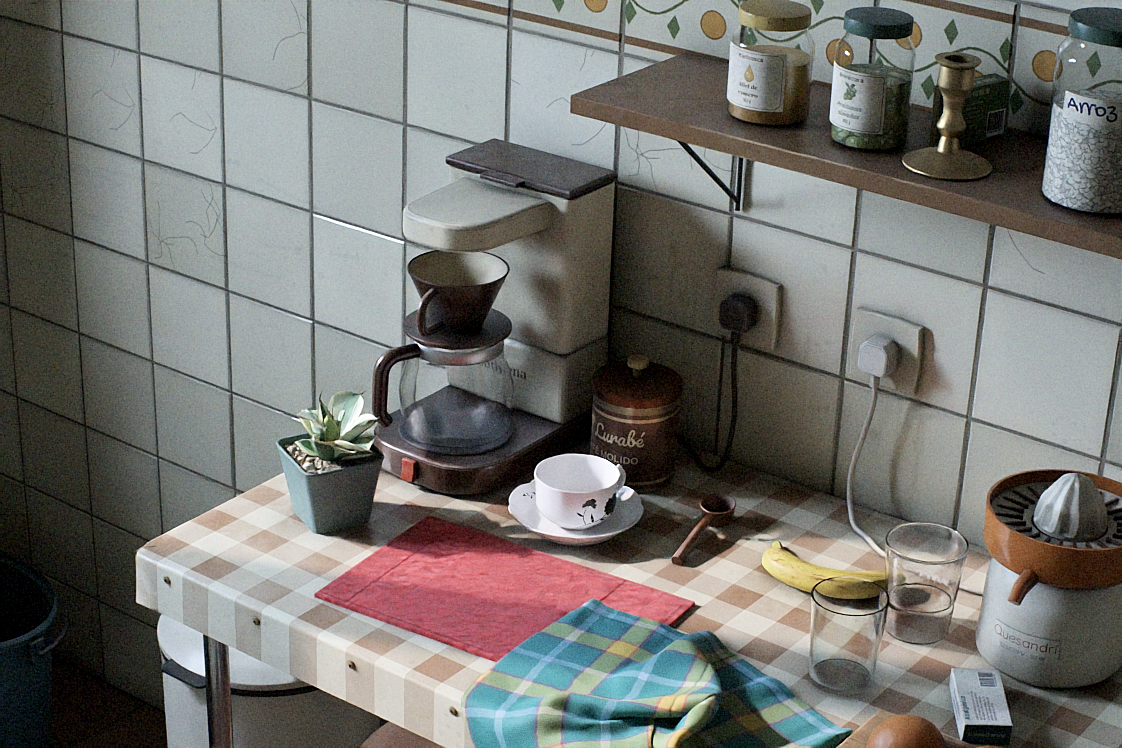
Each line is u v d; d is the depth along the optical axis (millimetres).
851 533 2298
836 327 2301
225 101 2738
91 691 3302
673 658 2015
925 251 2205
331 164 2663
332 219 2696
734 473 2414
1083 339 2130
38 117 2971
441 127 2537
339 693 2087
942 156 1978
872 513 2339
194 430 2989
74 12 2855
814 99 2165
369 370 2743
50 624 3002
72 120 2928
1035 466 2212
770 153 2033
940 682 2038
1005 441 2224
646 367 2339
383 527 2275
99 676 3331
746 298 2337
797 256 2301
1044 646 2004
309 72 2636
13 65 2967
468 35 2466
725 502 2315
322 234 2713
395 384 2724
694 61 2268
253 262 2805
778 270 2322
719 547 2261
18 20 2932
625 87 2177
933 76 2132
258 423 2905
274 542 2237
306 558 2210
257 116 2712
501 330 2332
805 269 2300
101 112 2887
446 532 2262
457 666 2038
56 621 3351
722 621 2128
